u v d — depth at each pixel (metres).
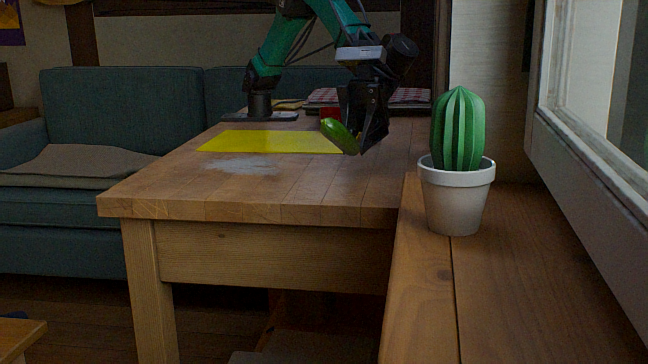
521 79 0.772
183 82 2.522
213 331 2.085
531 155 0.701
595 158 0.463
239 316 2.180
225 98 2.503
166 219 0.988
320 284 0.975
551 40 0.662
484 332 0.451
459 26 0.766
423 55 2.627
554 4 0.650
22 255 2.262
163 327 1.045
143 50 2.842
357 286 0.964
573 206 0.498
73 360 1.933
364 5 2.607
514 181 0.813
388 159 1.143
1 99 2.901
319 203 0.906
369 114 1.031
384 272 0.949
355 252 0.947
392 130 1.391
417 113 1.541
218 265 0.997
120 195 0.965
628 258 0.362
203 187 0.996
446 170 0.620
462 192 0.607
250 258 0.983
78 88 2.606
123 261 2.193
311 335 1.677
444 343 0.438
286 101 1.706
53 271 2.260
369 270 0.952
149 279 1.014
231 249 0.984
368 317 1.761
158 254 1.011
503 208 0.712
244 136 1.351
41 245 2.234
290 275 0.979
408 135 1.337
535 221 0.669
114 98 2.591
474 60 0.775
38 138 2.679
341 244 0.947
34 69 2.968
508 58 0.768
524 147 0.749
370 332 1.690
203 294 2.350
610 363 0.410
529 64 0.730
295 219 0.913
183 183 1.021
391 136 1.331
